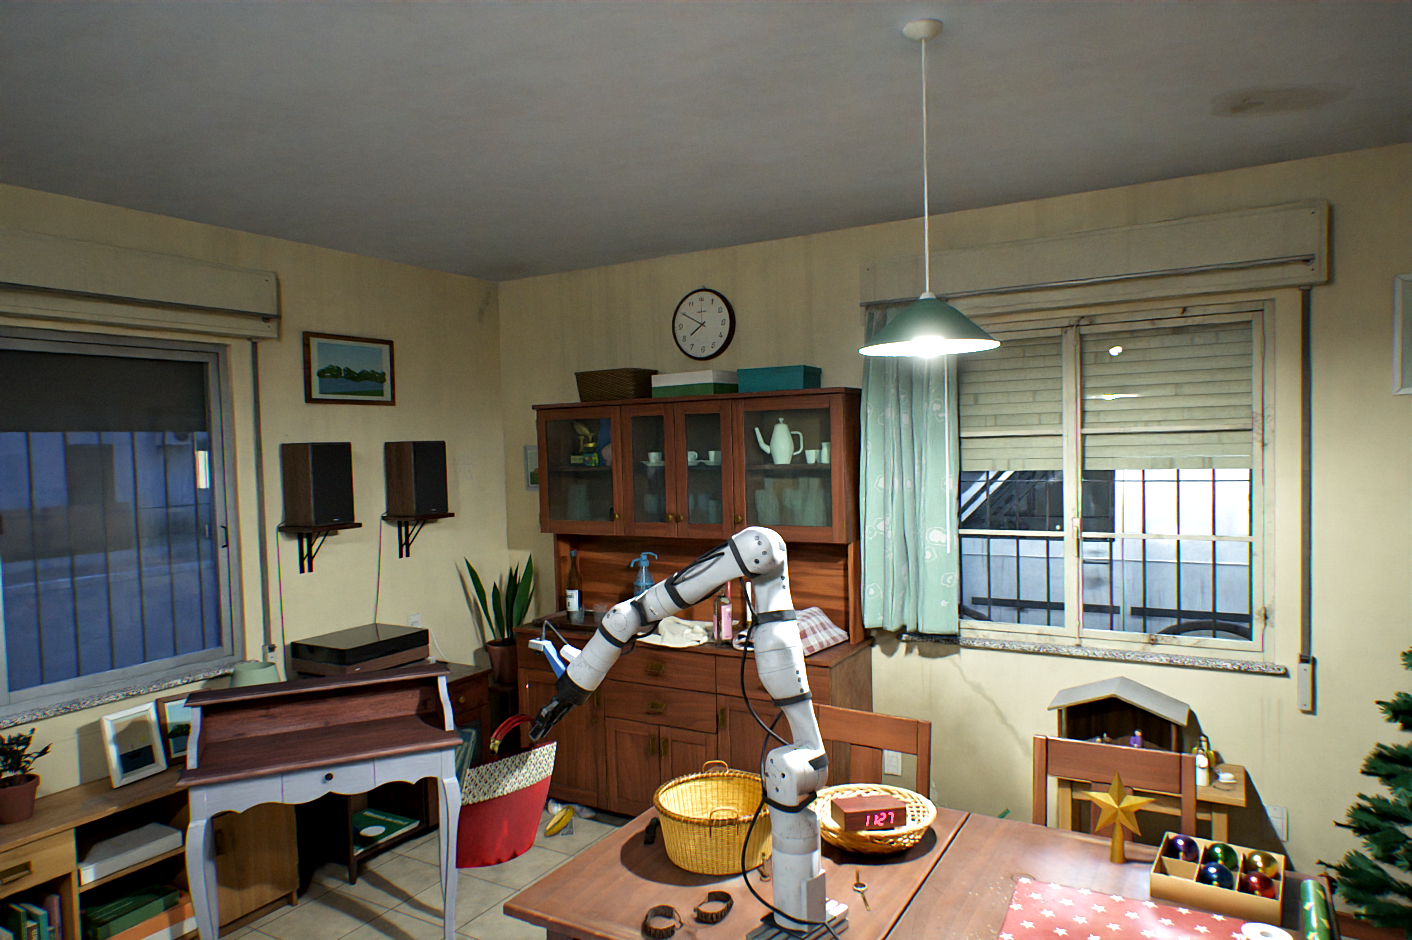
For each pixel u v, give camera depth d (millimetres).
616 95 2272
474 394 4631
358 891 3507
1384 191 2865
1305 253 2900
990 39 2010
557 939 1879
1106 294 3202
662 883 1951
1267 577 3106
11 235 2794
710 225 3657
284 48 1959
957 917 1780
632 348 4363
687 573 1787
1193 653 3233
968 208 3497
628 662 3876
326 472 3634
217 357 3494
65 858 2720
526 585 4530
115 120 2349
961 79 2230
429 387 4371
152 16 1801
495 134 2530
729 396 3759
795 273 3909
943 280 3492
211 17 1812
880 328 3539
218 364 3502
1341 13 1929
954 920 1770
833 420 3545
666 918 1806
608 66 2097
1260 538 3109
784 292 3940
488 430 4717
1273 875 1863
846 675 3555
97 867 2821
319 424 3844
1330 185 2935
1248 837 3149
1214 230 3024
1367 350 2908
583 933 1774
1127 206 3240
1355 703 2973
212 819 2963
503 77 2143
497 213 3380
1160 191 3184
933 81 2238
